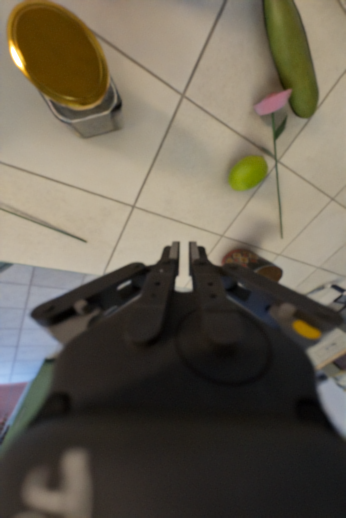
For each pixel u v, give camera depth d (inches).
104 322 2.53
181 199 11.87
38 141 8.42
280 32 7.60
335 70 9.72
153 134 9.37
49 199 9.95
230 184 11.09
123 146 9.36
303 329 2.64
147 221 12.19
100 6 6.64
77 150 8.98
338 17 8.47
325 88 10.11
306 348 2.37
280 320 2.82
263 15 7.82
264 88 9.40
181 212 12.43
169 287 3.00
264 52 8.55
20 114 7.76
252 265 12.82
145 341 1.97
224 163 11.18
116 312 2.73
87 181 9.89
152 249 13.65
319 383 68.49
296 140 11.45
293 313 2.84
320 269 21.41
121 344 2.20
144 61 7.75
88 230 11.54
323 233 17.59
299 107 9.37
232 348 2.05
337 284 24.85
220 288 2.96
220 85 8.87
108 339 2.27
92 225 11.41
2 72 6.98
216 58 8.26
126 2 6.73
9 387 76.04
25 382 76.82
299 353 2.09
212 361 2.00
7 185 9.11
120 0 6.67
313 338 2.51
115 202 10.93
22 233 10.65
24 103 7.60
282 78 8.79
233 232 14.66
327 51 9.14
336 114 11.12
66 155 8.99
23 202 9.72
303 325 2.71
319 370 66.54
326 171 13.41
